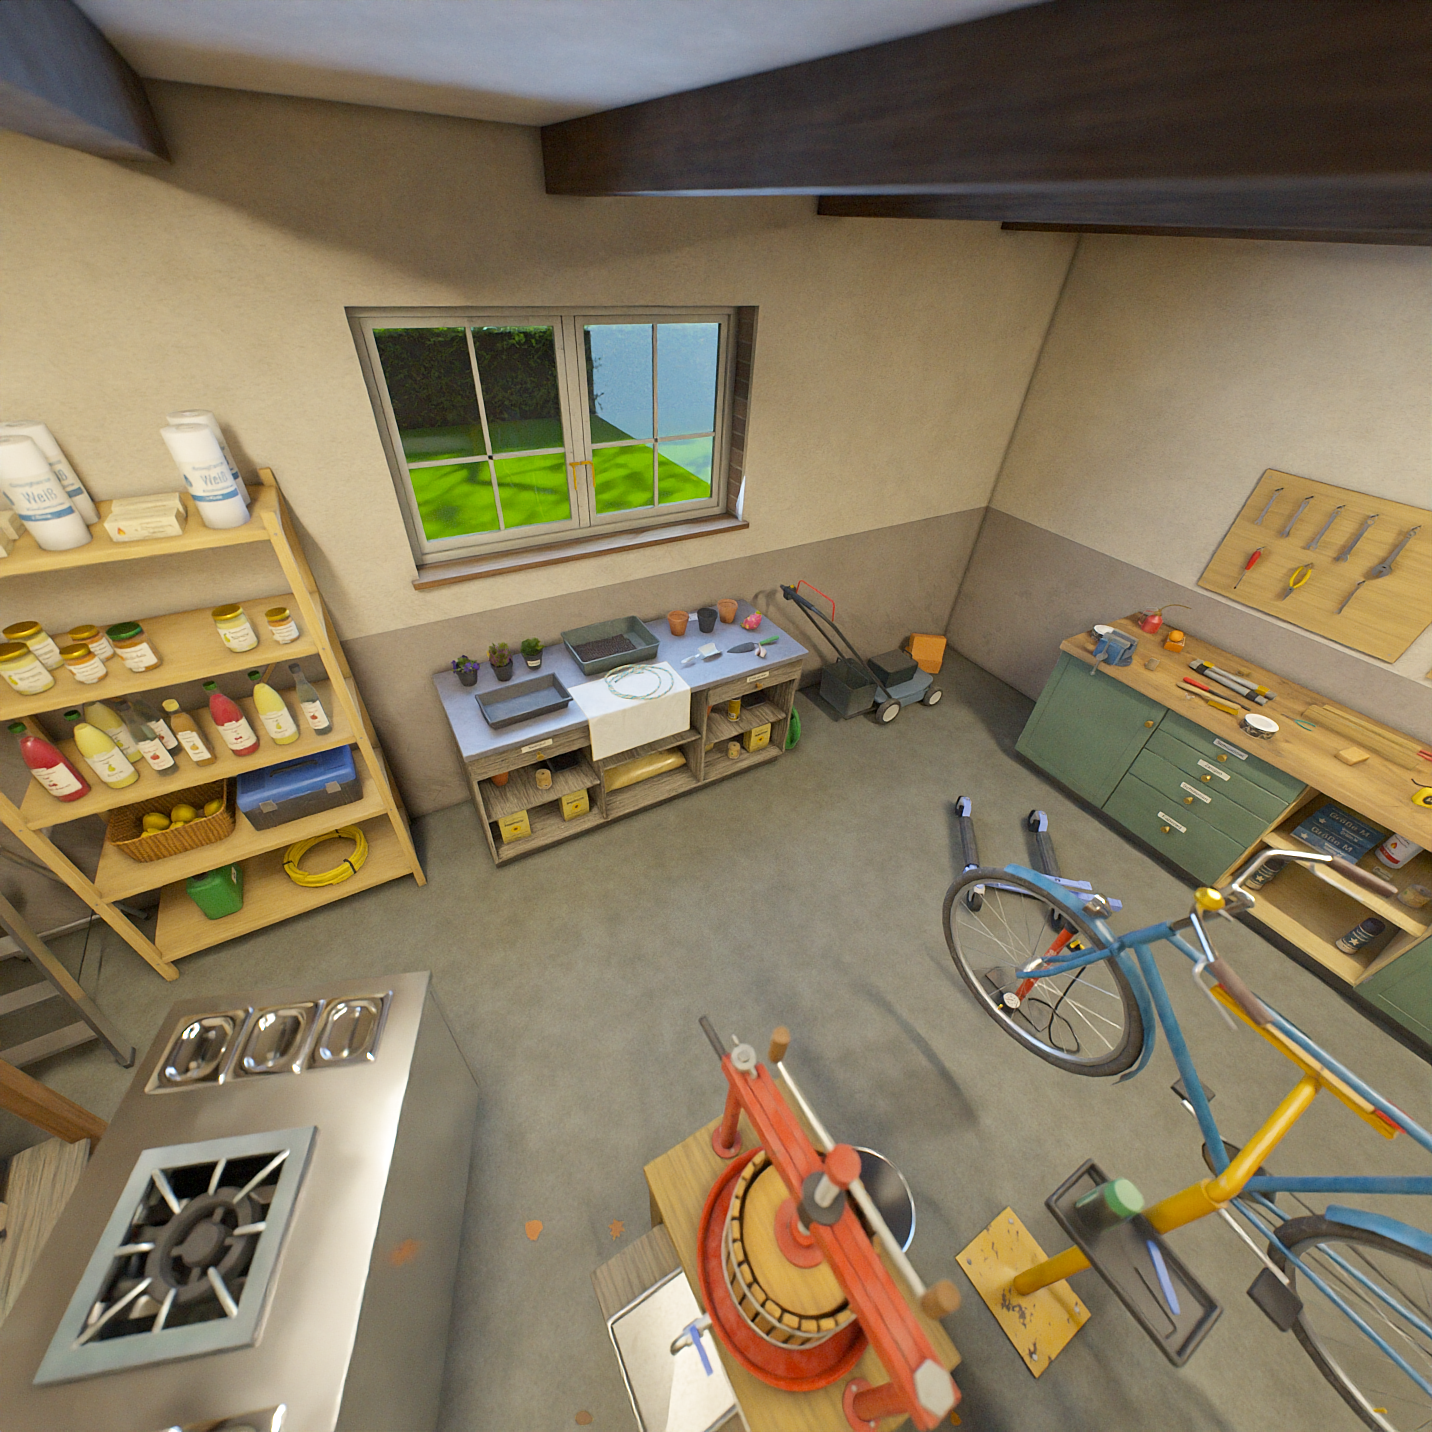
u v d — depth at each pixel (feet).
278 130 5.390
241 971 8.227
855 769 11.924
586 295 7.321
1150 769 9.949
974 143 2.659
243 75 4.563
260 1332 3.597
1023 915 9.498
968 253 9.678
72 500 5.523
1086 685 10.479
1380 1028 8.354
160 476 6.298
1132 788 10.299
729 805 11.021
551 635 9.770
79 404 5.720
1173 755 9.579
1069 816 11.205
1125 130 2.201
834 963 8.722
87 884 6.838
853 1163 3.185
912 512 12.485
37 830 6.312
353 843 9.410
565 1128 6.982
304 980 8.172
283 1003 5.081
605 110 5.100
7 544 5.174
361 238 6.050
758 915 9.276
